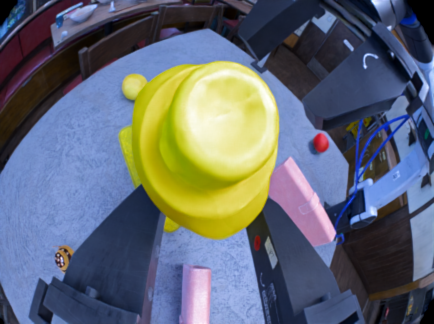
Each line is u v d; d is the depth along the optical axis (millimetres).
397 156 1024
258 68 590
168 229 288
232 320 260
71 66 1023
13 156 200
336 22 1783
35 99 808
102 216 267
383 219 933
